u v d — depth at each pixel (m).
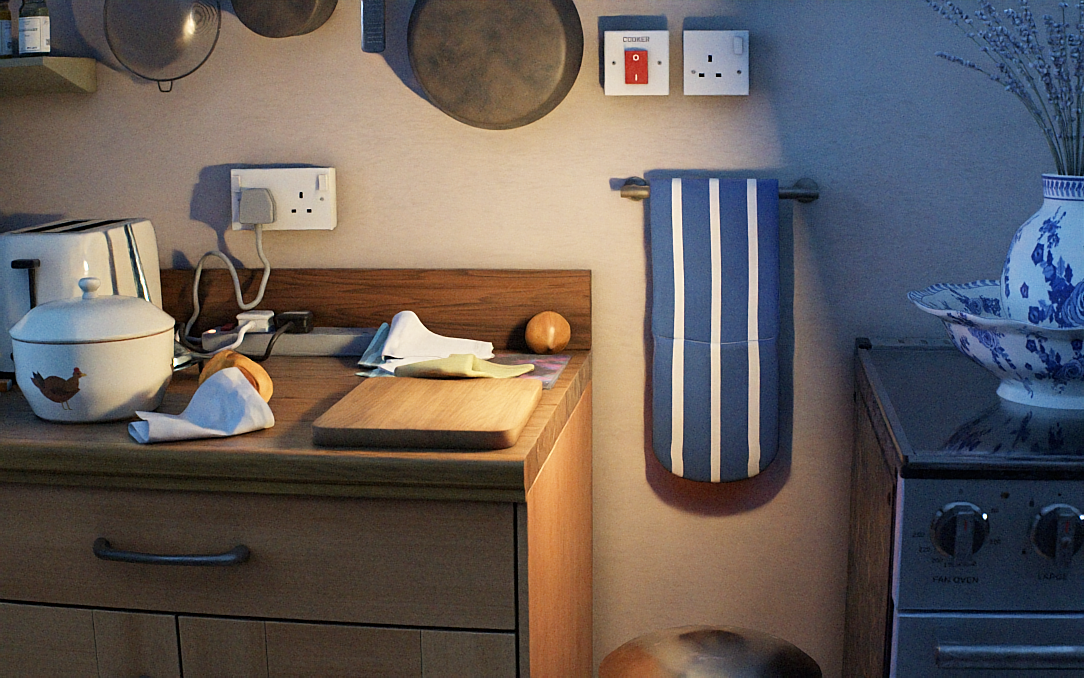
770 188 1.887
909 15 1.893
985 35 1.563
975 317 1.475
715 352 1.906
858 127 1.930
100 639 1.545
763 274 1.901
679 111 1.959
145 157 2.071
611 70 1.924
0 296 1.796
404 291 2.036
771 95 1.938
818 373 1.998
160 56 2.041
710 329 1.932
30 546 1.536
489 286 2.019
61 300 1.628
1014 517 1.339
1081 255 1.489
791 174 1.954
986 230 1.931
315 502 1.480
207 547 1.506
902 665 1.380
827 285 1.975
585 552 1.990
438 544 1.470
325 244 2.059
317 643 1.509
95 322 1.563
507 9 1.875
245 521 1.495
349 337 1.980
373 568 1.485
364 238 2.050
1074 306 1.493
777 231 1.888
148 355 1.595
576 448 1.862
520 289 2.014
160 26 2.033
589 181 1.993
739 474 1.960
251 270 2.061
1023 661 1.301
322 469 1.451
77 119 2.075
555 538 1.669
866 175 1.940
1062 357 1.457
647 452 2.051
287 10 1.897
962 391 1.619
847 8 1.903
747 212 1.889
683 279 1.919
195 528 1.504
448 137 2.008
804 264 1.974
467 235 2.029
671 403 1.943
